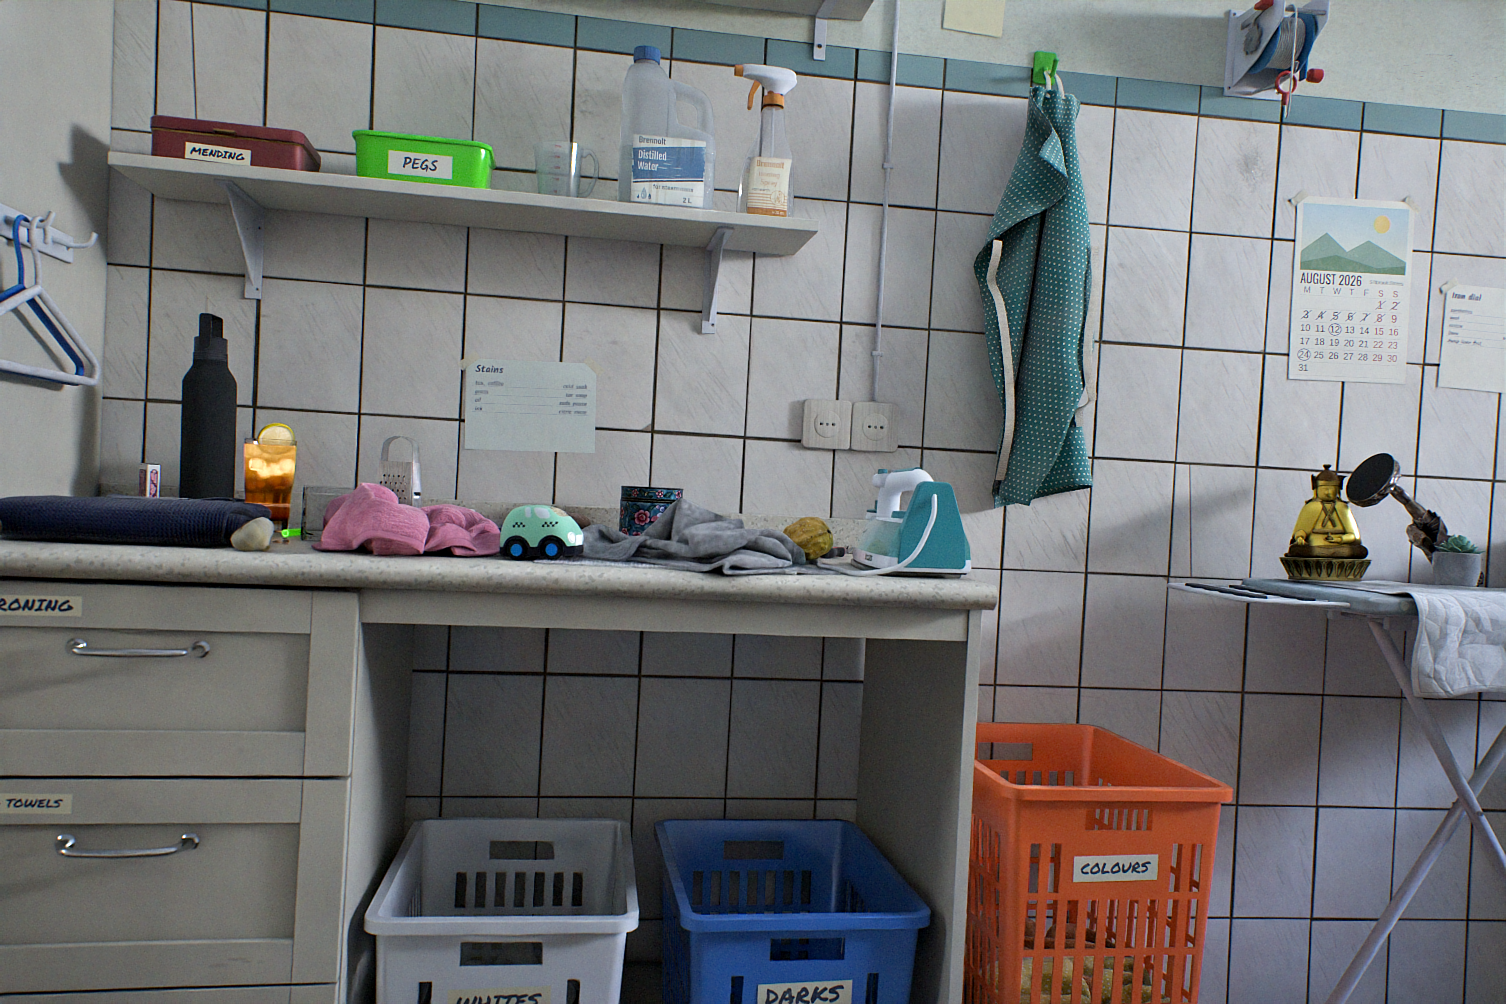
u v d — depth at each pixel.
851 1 1.903
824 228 1.983
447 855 1.827
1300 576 1.993
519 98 1.897
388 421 1.879
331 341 1.862
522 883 1.934
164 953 1.342
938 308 2.019
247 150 1.673
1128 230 2.070
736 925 1.479
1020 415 1.967
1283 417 2.127
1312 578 1.979
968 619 1.505
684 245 1.936
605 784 1.951
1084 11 2.046
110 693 1.332
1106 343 2.071
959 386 2.029
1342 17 2.122
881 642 1.907
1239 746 2.134
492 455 1.906
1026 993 1.713
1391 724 2.178
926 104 2.005
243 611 1.344
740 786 1.988
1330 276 2.132
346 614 1.362
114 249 1.809
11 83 1.493
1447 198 2.165
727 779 1.984
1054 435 1.937
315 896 1.366
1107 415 2.074
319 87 1.849
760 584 1.417
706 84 1.945
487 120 1.890
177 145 1.657
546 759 1.935
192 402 1.709
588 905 1.856
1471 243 2.176
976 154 2.022
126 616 1.325
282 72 1.840
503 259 1.900
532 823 1.846
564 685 1.936
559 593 1.388
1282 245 2.116
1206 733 2.121
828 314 1.988
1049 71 2.011
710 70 1.945
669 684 1.964
